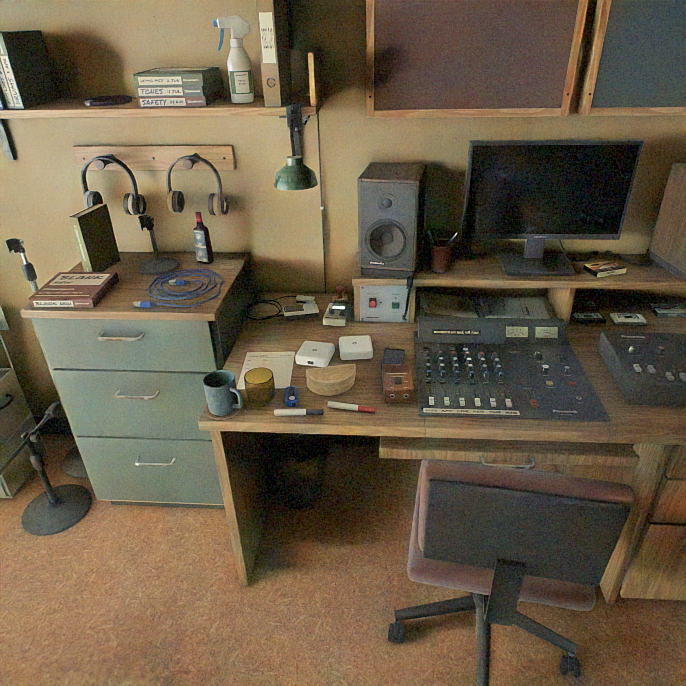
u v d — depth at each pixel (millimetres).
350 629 1683
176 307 1608
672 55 1525
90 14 1618
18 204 1943
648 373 1423
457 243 1904
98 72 1699
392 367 1519
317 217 1891
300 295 1959
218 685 1550
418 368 1581
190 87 1496
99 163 1742
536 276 1732
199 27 1616
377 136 1739
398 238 1679
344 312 1826
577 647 1622
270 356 1660
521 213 1713
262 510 2004
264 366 1613
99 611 1751
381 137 1740
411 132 1726
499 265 1812
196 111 1505
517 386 1497
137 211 1830
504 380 1522
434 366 1589
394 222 1644
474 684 1539
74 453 2357
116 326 1631
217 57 1654
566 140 1600
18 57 1526
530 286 1715
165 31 1628
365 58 1628
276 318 1871
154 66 1679
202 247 1849
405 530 2000
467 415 1394
